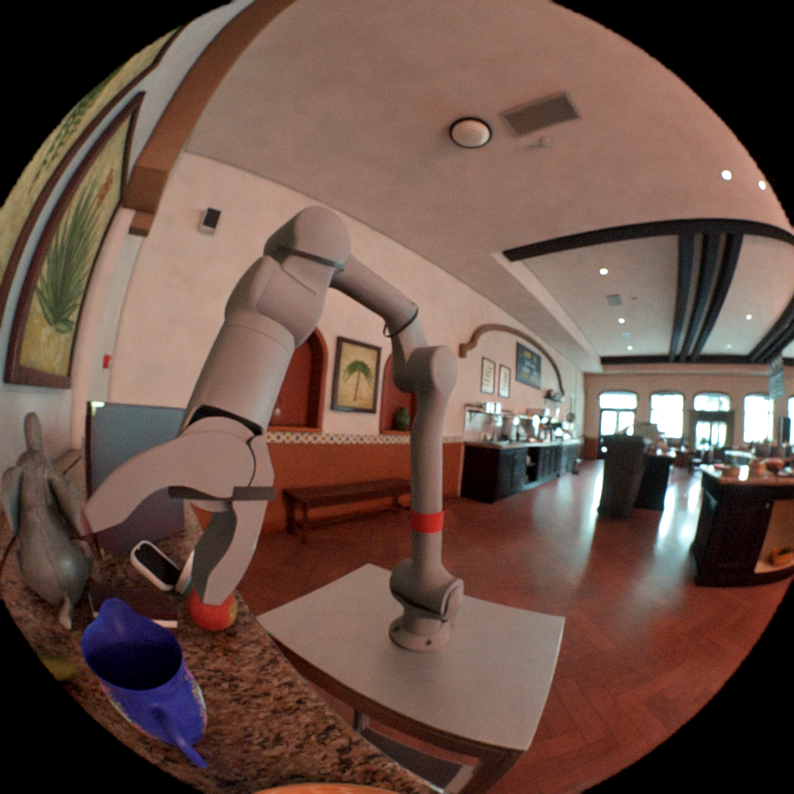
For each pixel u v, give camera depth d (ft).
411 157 7.325
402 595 1.459
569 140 5.406
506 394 19.519
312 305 0.823
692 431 26.510
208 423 0.603
